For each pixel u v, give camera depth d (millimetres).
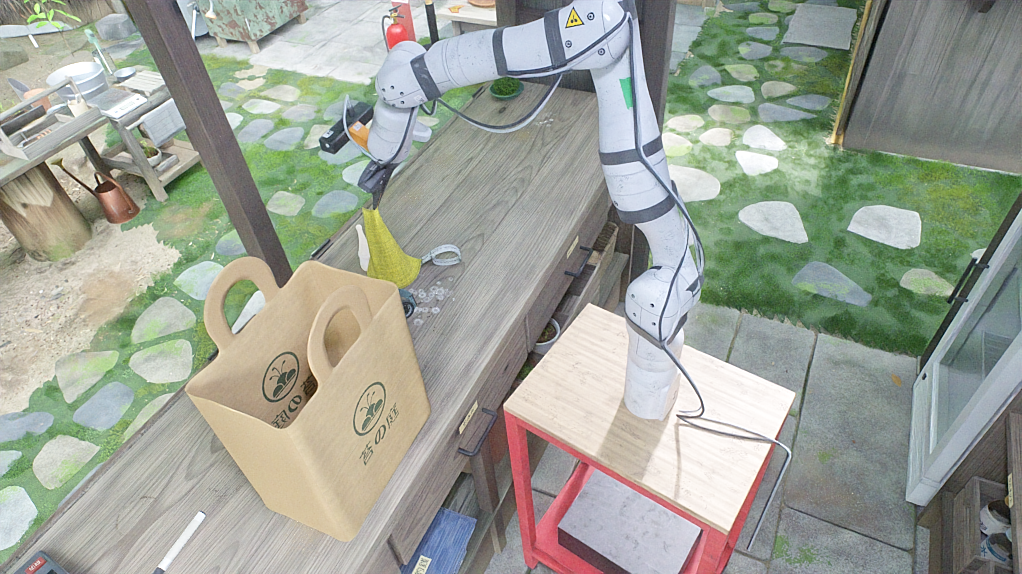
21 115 2679
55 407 2320
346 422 907
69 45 4596
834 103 3395
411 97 969
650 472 1134
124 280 2791
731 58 3828
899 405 2081
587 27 808
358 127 1145
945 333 1919
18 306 2721
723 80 3642
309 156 3392
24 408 2324
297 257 2816
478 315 1337
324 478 885
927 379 1972
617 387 1267
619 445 1176
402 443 1090
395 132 1059
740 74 3683
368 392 943
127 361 2448
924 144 2959
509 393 1633
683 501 1092
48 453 2181
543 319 1512
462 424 1222
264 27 4314
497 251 1476
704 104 3481
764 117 3345
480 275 1423
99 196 2993
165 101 3059
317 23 4652
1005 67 2631
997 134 2804
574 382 1283
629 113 901
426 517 1184
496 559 1820
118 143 3328
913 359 2204
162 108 2985
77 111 2718
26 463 2157
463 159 1754
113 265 2871
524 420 1242
